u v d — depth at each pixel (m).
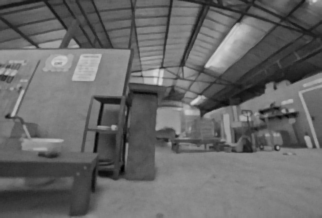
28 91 1.470
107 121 1.477
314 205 0.498
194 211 0.560
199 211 0.558
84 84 1.602
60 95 1.510
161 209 0.579
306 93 2.899
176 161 1.869
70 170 0.508
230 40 3.672
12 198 0.492
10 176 0.391
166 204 0.630
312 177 0.852
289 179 0.866
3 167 0.387
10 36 2.241
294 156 1.774
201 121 3.271
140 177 1.007
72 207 0.463
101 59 1.766
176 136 3.321
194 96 9.289
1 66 1.526
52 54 1.713
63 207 0.504
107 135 1.423
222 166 1.473
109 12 2.538
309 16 2.175
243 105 5.753
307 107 2.864
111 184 0.858
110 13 2.572
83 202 0.490
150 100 1.252
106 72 1.699
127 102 1.350
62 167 0.495
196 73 6.272
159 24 3.284
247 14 2.150
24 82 1.487
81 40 3.073
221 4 2.087
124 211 0.542
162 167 1.484
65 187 0.706
